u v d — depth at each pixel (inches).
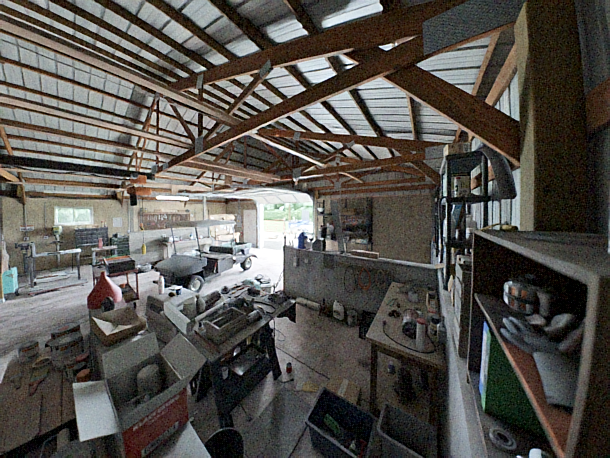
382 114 103.39
